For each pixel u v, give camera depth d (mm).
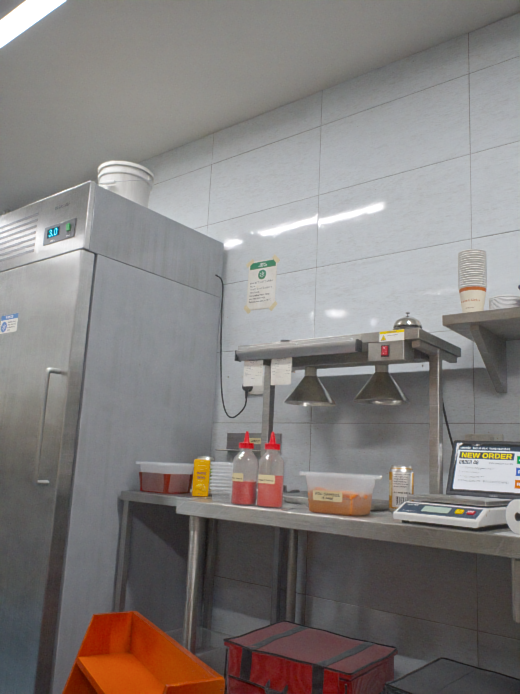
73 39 2260
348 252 2271
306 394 1946
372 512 1661
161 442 2269
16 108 2738
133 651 1583
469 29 2107
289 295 2408
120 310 2163
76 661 1542
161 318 2316
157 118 2761
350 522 1422
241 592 2301
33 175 3398
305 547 2164
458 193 2038
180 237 2431
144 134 2904
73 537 1944
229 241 2668
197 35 2205
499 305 1648
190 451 2385
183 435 2362
